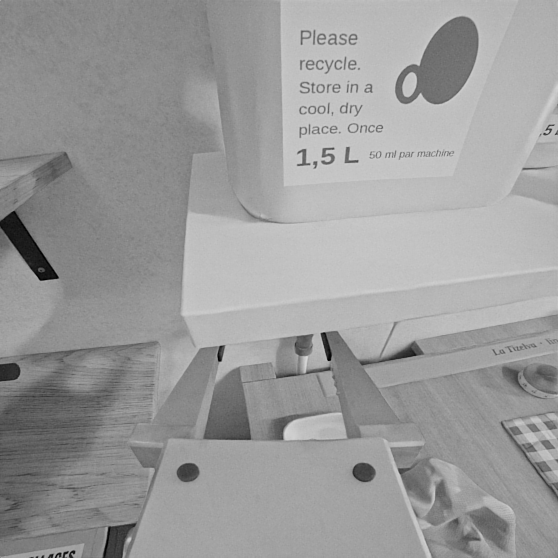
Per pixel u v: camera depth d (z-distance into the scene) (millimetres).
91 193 291
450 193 140
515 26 91
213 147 278
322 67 91
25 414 369
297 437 444
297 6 77
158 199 309
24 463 316
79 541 627
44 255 333
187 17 200
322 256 117
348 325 110
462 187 138
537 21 91
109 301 403
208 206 163
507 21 89
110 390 402
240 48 90
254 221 144
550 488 362
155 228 334
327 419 456
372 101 102
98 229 322
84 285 376
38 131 240
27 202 284
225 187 188
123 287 389
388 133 112
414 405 481
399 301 104
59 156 242
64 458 322
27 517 273
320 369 630
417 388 508
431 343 591
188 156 281
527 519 337
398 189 133
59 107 229
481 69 99
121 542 625
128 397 393
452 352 568
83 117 238
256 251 121
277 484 75
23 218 296
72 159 263
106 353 459
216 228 140
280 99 98
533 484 367
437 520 323
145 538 63
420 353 585
